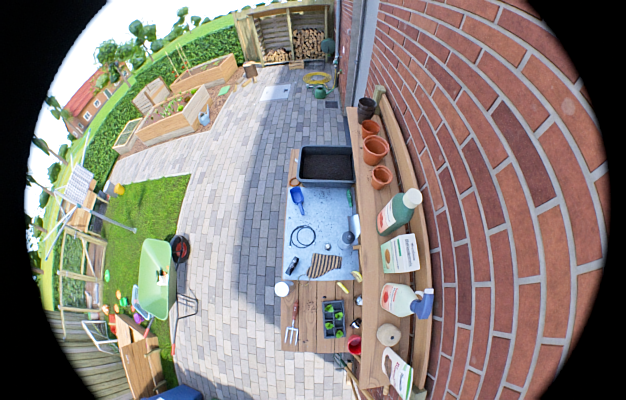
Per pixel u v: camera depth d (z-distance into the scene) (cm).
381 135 80.8
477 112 23.7
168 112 242.4
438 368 28.0
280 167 228.6
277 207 207.1
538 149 10.9
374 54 81.5
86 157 162.9
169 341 135.2
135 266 171.5
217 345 142.5
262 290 171.2
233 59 343.9
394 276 56.3
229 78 352.9
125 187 237.4
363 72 159.5
